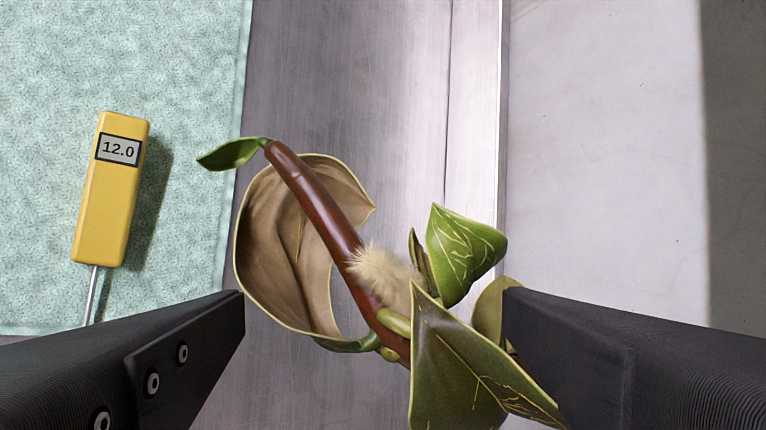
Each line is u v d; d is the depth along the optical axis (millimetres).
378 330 113
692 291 268
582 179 347
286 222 135
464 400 75
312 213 118
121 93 346
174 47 366
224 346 85
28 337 311
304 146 416
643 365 51
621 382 54
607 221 324
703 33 277
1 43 313
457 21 495
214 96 378
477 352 73
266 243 128
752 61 252
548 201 374
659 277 287
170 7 367
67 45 331
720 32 268
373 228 442
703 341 52
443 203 482
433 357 74
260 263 121
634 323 62
